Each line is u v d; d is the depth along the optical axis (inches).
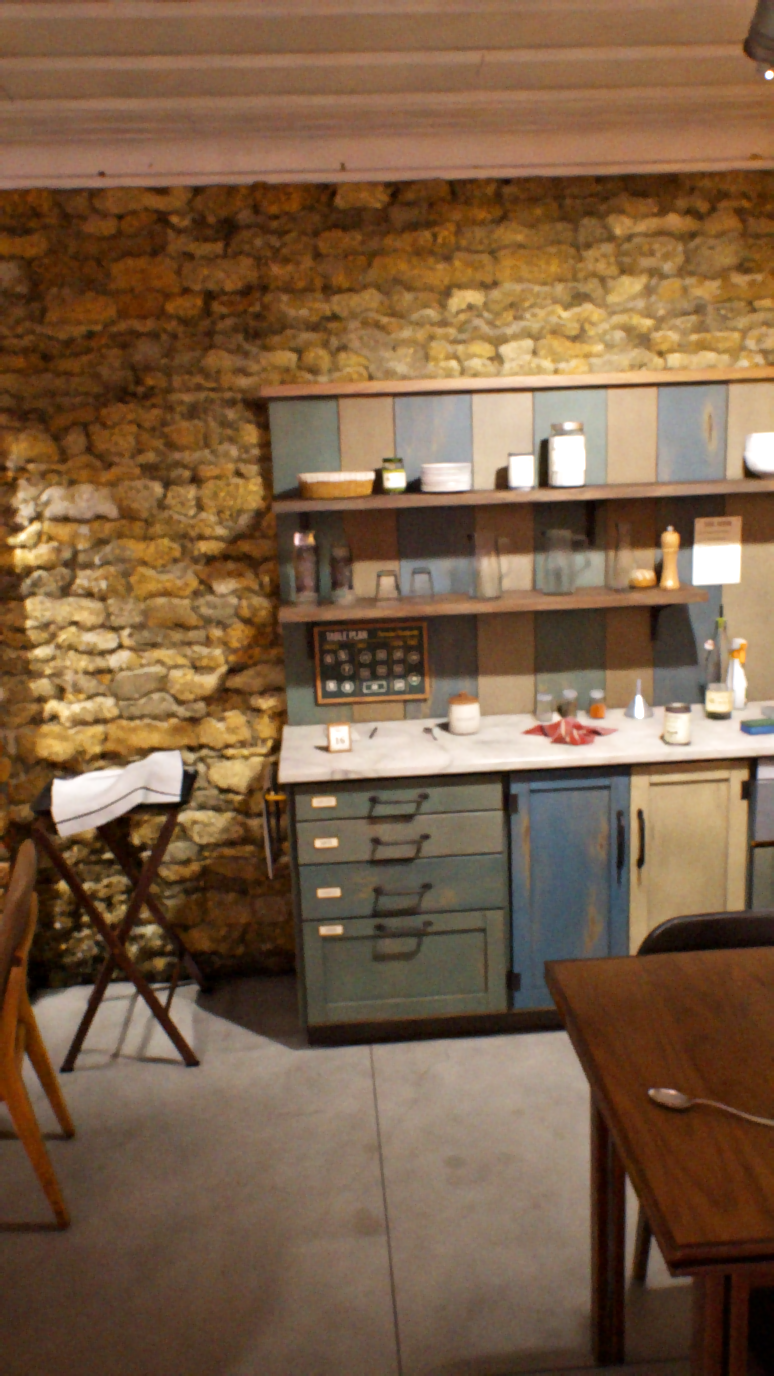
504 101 120.00
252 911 149.71
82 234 129.90
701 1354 59.66
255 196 130.59
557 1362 87.30
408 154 129.36
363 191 130.76
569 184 131.83
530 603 130.13
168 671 141.54
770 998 77.43
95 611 139.12
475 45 105.15
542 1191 106.65
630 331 136.85
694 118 127.33
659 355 137.80
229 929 149.89
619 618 141.35
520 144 129.54
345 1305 93.74
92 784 133.92
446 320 134.88
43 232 129.41
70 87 112.98
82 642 139.83
